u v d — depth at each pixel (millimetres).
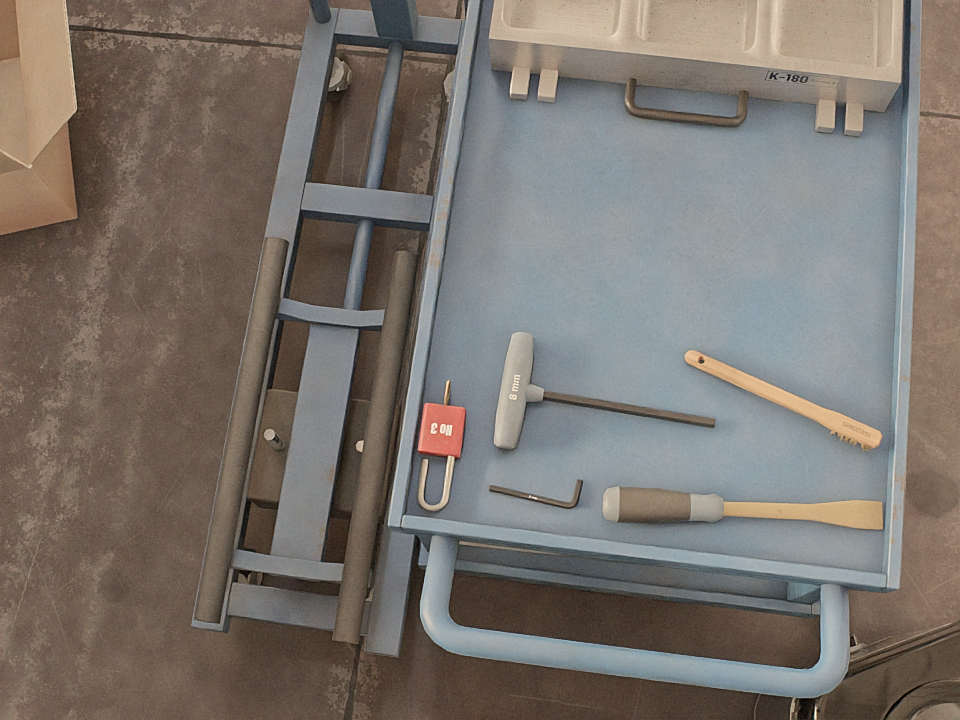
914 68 1192
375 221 1604
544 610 1576
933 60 1765
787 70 1153
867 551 1087
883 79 1146
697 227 1177
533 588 1584
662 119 1200
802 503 1101
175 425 1662
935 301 1666
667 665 1038
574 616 1572
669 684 1544
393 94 1652
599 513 1106
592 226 1181
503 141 1209
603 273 1168
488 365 1148
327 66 1656
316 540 1413
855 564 1084
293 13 1828
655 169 1195
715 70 1173
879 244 1165
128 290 1718
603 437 1125
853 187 1181
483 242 1181
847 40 1203
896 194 1178
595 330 1153
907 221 1149
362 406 1519
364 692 1557
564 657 1044
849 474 1106
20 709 1567
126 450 1655
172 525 1625
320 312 1477
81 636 1590
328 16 1665
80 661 1581
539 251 1176
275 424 1518
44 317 1712
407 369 1670
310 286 1708
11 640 1591
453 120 1195
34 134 1573
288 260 1581
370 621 1453
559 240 1179
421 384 1125
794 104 1208
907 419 1098
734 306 1154
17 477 1651
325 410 1455
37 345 1701
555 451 1123
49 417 1672
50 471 1652
